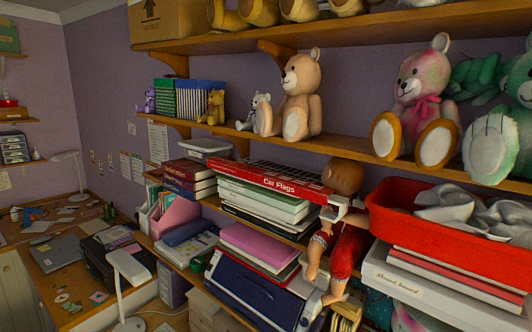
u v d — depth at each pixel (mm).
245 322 795
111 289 1271
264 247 813
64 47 2107
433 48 493
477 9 398
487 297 448
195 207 1295
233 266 860
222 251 889
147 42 969
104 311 1250
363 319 761
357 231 664
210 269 887
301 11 545
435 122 422
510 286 416
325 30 559
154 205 1219
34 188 2136
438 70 466
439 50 482
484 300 452
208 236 1185
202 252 1076
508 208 431
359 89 739
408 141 512
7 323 1718
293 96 689
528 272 390
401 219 475
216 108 878
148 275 1000
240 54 987
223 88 983
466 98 550
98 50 1748
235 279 833
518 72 402
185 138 1250
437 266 492
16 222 1884
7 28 1682
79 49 1947
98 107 1933
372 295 728
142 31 973
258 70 948
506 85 436
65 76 2151
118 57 1592
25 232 1763
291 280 772
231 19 662
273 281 764
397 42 641
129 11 1001
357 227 671
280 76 895
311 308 695
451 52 596
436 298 479
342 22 526
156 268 1460
